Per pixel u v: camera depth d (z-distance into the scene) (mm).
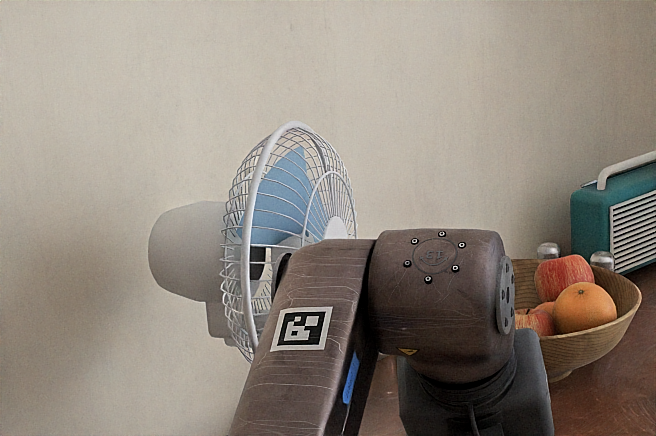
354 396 760
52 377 1391
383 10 1683
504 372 824
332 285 778
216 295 1330
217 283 1316
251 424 717
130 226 1437
